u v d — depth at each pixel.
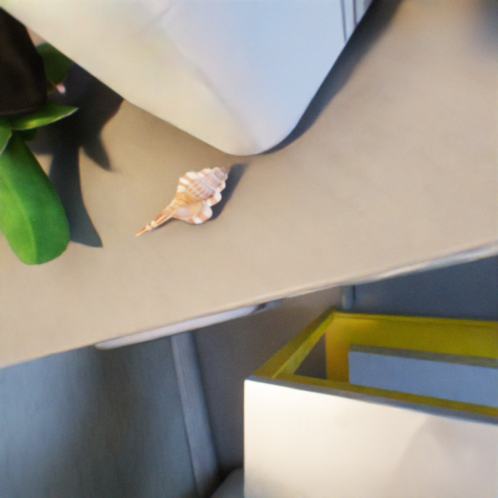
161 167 0.178
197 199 0.147
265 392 0.282
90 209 0.202
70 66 0.224
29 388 0.639
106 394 0.798
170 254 0.167
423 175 0.116
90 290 0.193
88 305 0.192
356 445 0.243
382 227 0.120
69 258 0.207
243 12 0.073
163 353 1.046
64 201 0.217
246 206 0.149
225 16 0.071
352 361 0.708
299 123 0.141
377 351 0.719
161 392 0.980
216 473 1.077
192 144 0.169
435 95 0.117
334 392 0.261
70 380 0.723
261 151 0.134
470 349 0.690
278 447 0.270
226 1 0.068
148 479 0.832
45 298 0.214
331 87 0.136
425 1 0.122
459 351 0.699
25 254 0.166
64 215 0.202
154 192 0.178
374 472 0.235
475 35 0.113
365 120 0.128
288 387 0.273
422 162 0.116
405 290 0.891
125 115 0.197
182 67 0.079
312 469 0.256
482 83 0.110
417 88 0.120
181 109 0.102
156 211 0.175
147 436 0.875
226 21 0.072
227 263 0.150
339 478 0.246
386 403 0.239
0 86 0.145
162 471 0.883
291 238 0.136
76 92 0.225
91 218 0.201
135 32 0.068
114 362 0.852
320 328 0.611
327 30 0.106
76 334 0.194
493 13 0.111
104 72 0.119
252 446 0.281
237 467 1.061
